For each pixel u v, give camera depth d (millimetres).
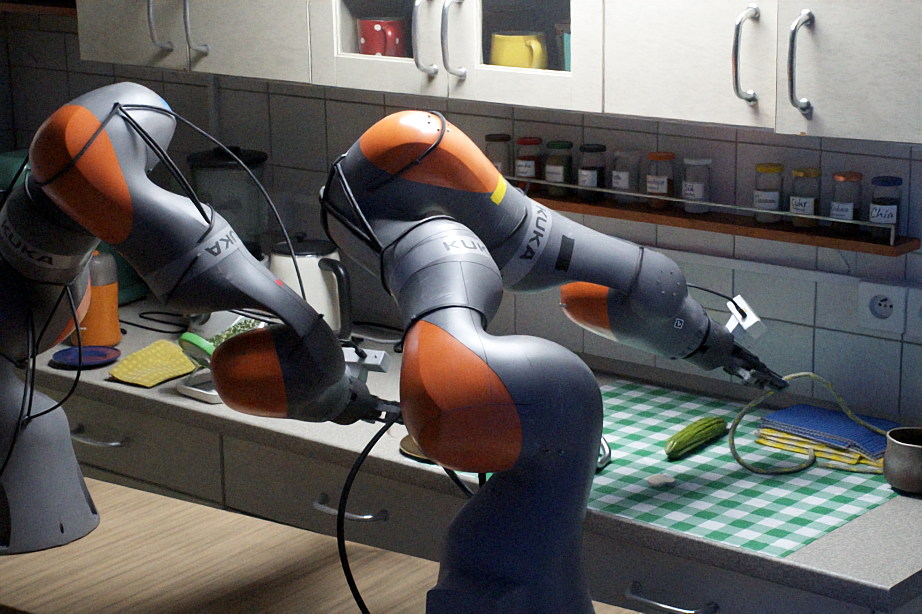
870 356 3034
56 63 4184
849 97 2574
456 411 2211
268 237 3870
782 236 3000
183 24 3403
